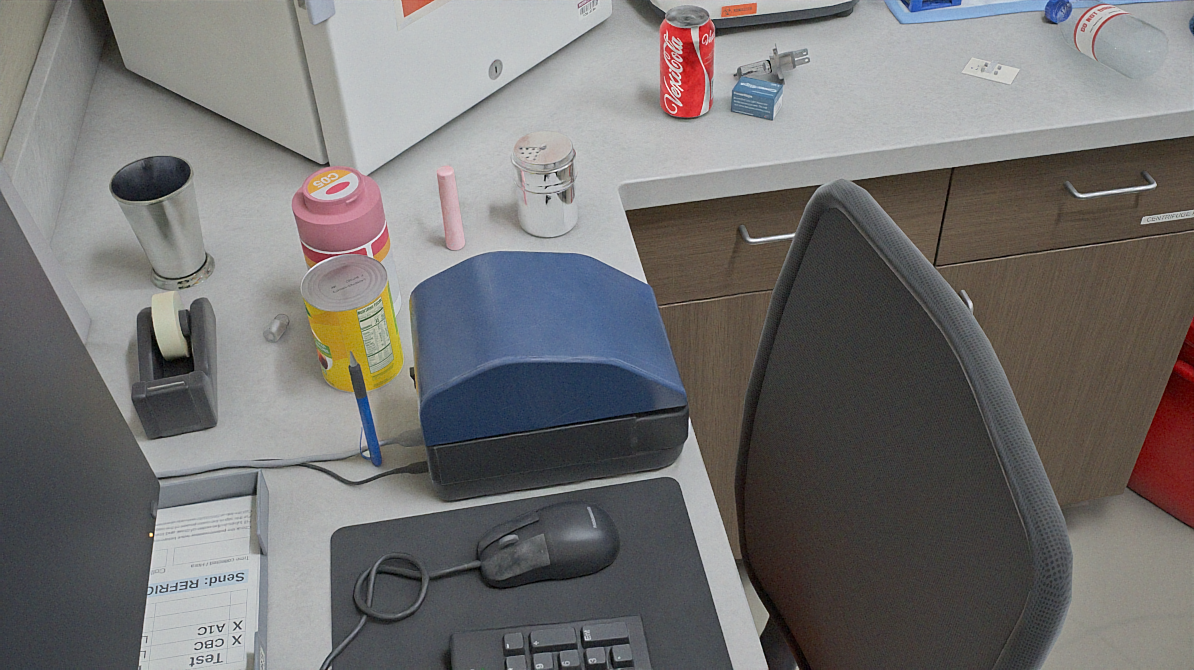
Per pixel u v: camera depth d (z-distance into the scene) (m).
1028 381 1.718
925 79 1.463
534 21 1.449
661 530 0.970
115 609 0.671
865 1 1.613
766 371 1.094
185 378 1.042
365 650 0.897
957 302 0.825
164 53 1.433
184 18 1.358
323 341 1.065
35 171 1.264
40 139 1.293
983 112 1.406
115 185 1.168
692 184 1.345
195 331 1.099
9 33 1.302
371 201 1.089
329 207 1.069
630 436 0.983
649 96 1.455
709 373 1.594
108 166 1.385
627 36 1.564
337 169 1.104
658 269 1.459
